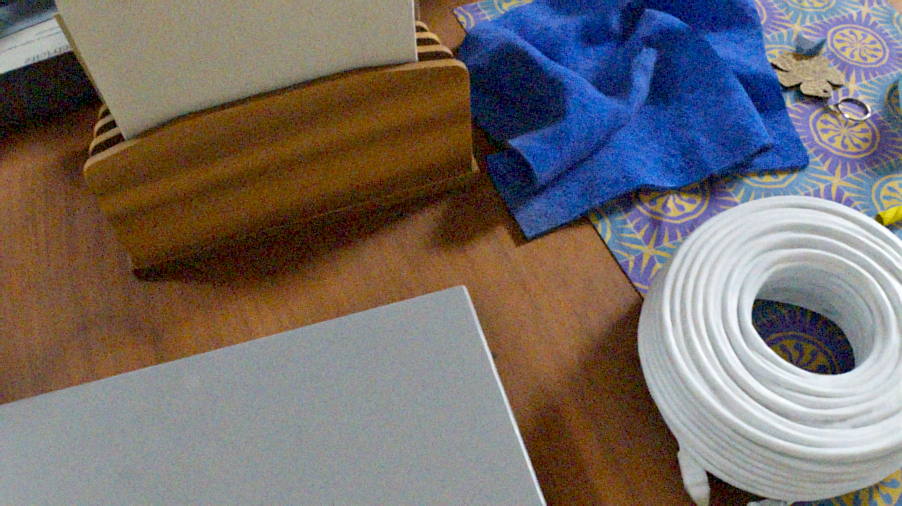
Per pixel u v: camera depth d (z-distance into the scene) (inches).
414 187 20.89
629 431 17.36
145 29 14.78
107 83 15.51
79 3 13.77
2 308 19.68
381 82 17.80
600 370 18.25
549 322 19.02
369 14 16.41
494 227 20.69
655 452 17.05
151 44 15.13
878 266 16.87
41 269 20.37
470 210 21.03
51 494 15.86
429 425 16.65
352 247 20.46
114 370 18.58
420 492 15.81
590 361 18.39
